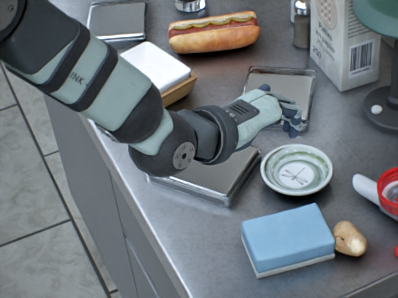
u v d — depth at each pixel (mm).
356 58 1163
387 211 960
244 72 1251
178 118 795
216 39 1265
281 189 1023
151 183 1084
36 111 2647
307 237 945
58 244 2203
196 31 1273
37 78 623
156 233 1016
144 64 1247
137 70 705
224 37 1265
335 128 1137
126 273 1615
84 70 652
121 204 1331
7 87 2762
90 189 1677
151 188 1077
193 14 1385
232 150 845
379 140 1112
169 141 776
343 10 1093
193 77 1190
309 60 1261
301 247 935
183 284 953
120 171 1106
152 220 1033
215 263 972
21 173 2429
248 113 875
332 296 921
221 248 989
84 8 1430
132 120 724
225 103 1198
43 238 2223
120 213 1380
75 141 1625
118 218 1428
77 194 1982
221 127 833
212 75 1251
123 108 705
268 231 957
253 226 965
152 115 733
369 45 1156
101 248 1905
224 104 1196
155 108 736
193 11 1392
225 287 944
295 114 925
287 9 1375
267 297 928
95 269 2129
